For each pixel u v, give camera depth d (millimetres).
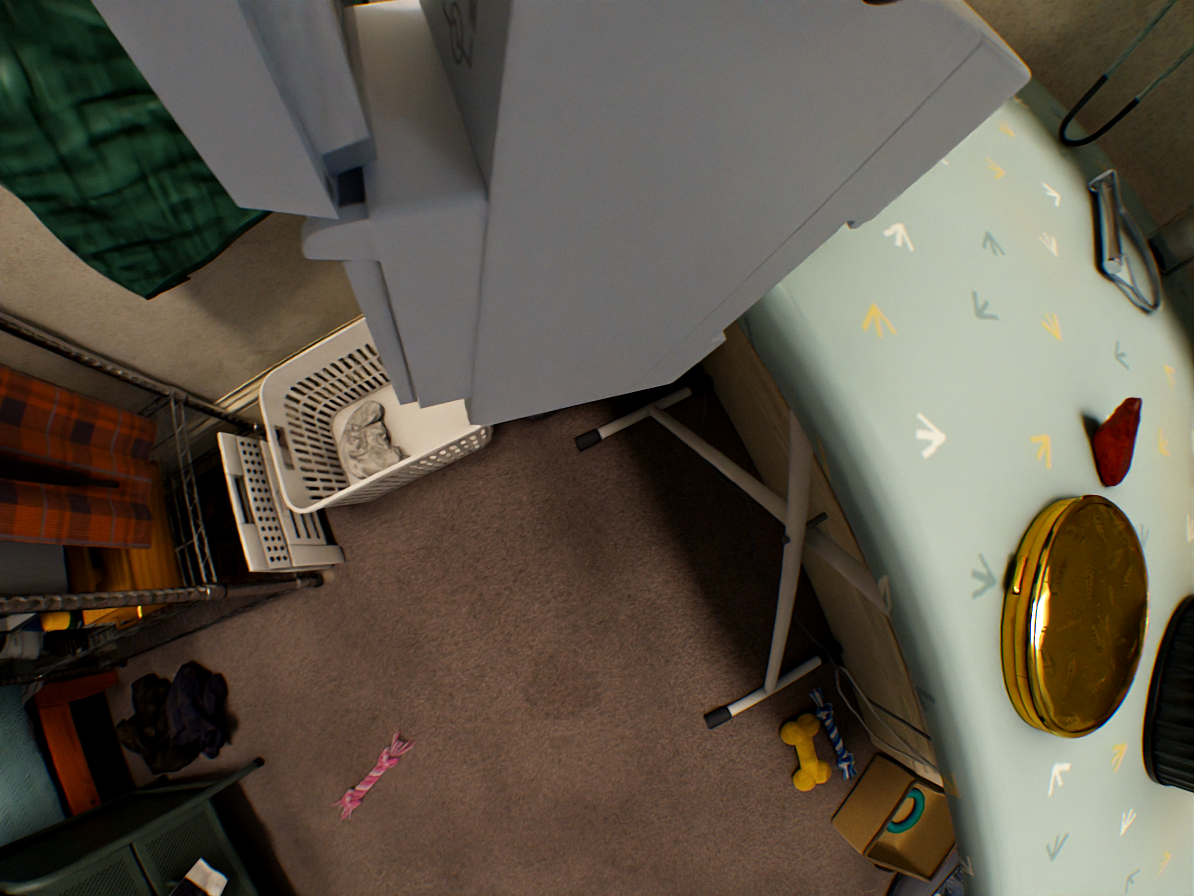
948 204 120
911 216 121
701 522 913
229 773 923
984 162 121
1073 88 115
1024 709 75
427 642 941
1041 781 69
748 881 690
